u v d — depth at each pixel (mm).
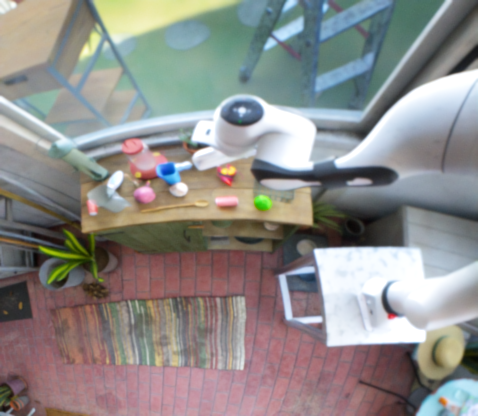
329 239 906
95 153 547
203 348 1628
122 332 1812
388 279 436
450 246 316
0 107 223
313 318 1115
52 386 2426
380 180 105
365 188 427
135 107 307
